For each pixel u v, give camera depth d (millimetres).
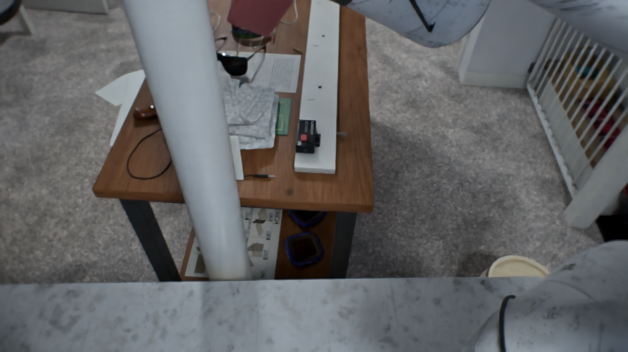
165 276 1293
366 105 1148
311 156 1002
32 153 2163
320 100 1128
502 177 2148
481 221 1977
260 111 1052
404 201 2037
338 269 1211
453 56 2787
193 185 672
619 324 342
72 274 1757
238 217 786
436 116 2419
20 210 1946
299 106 1138
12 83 2498
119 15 2984
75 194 2011
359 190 966
